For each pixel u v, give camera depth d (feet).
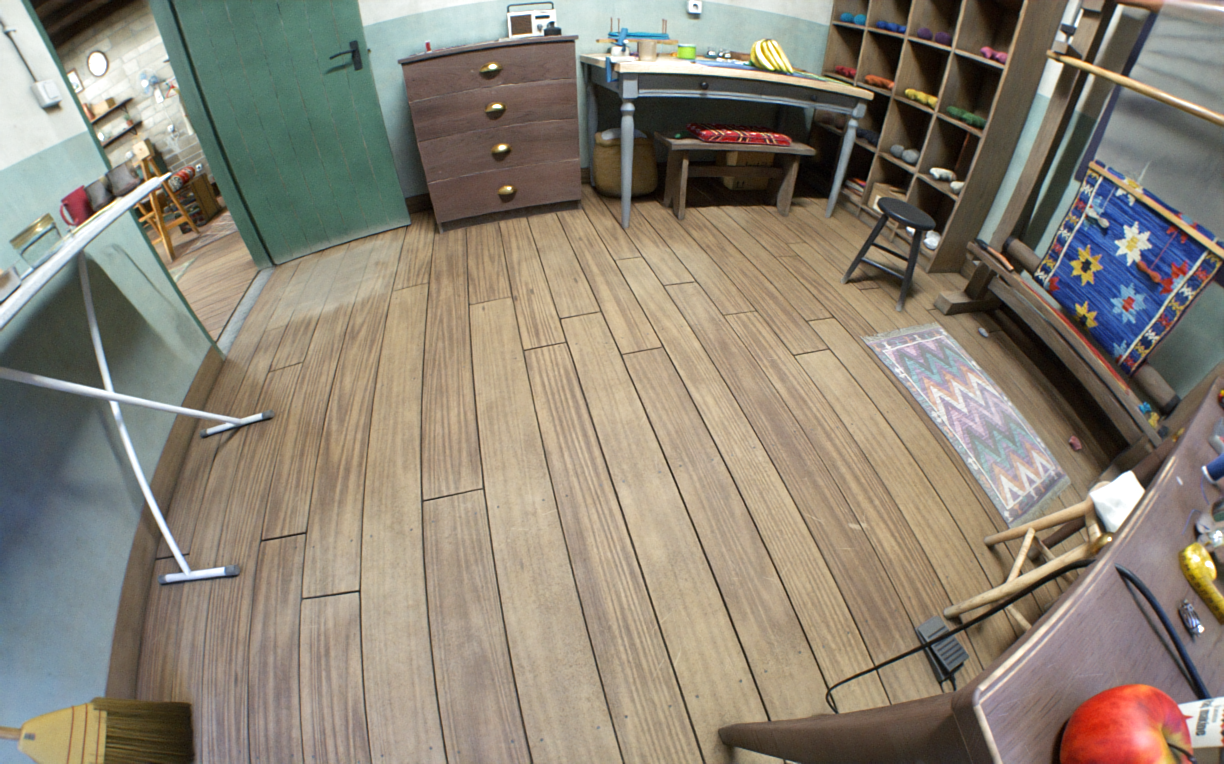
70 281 2.034
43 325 1.750
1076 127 2.878
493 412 4.075
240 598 2.800
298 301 5.642
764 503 3.404
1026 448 3.616
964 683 2.268
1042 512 3.112
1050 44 2.545
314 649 2.615
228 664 2.423
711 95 4.999
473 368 4.479
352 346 4.814
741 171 6.498
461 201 6.254
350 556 3.124
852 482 3.493
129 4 4.986
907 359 4.524
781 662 2.593
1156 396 2.384
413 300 5.369
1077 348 3.147
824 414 3.999
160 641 2.410
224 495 3.446
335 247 6.725
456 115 5.147
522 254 6.012
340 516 3.355
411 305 5.295
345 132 5.290
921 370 4.405
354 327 5.064
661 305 5.122
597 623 2.837
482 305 5.205
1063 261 3.322
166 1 2.349
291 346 4.903
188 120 8.648
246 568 2.981
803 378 4.318
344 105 4.946
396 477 3.615
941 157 5.213
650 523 3.329
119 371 2.779
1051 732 0.370
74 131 1.690
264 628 2.666
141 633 2.399
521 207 6.732
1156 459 1.496
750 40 5.972
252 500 3.424
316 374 4.519
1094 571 0.535
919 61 4.586
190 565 2.931
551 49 4.710
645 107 6.855
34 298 1.624
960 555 2.953
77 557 1.907
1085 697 0.384
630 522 3.338
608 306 5.119
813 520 3.283
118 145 8.352
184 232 9.278
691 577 3.037
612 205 7.127
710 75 4.749
